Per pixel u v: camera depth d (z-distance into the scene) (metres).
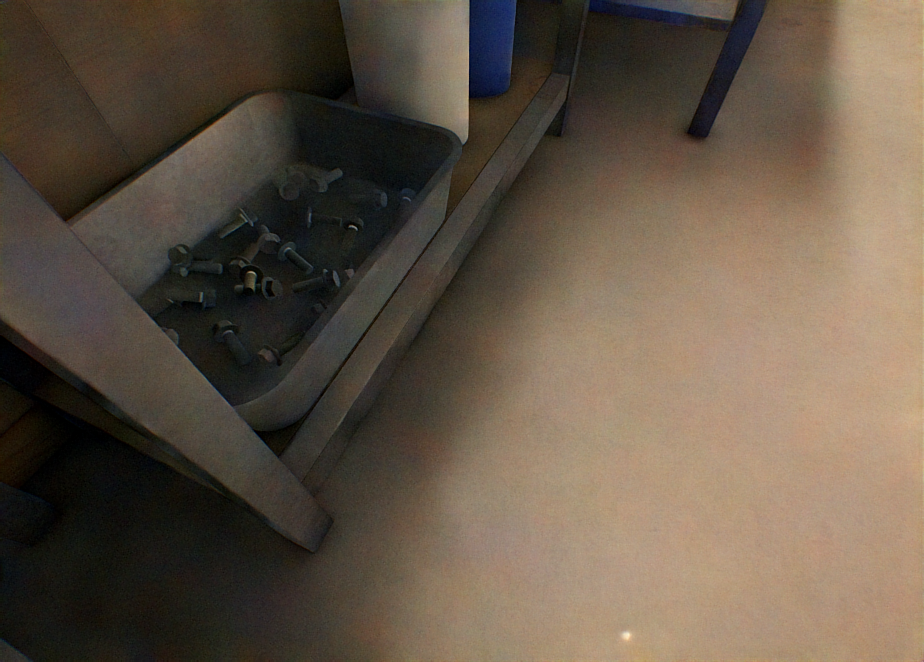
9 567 0.481
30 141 0.432
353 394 0.463
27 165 0.436
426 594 0.467
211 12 0.549
